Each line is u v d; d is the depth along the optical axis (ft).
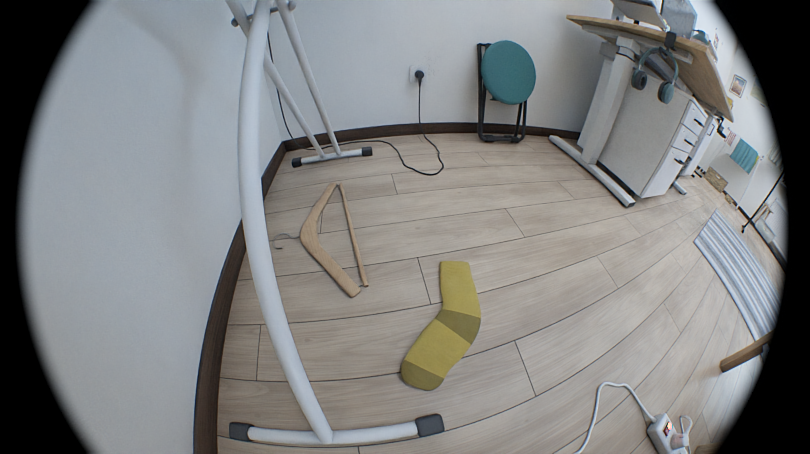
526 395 0.981
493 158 2.896
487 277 1.596
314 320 1.363
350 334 1.309
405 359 1.167
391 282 1.584
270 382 1.036
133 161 0.594
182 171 1.011
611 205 2.250
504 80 2.573
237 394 0.937
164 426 0.423
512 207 2.160
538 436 0.785
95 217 0.376
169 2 0.457
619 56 1.541
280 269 1.642
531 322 1.318
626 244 1.762
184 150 1.015
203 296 1.113
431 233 1.914
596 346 1.108
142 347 0.517
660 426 0.459
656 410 0.607
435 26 2.215
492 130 3.526
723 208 2.611
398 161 2.775
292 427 0.862
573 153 3.030
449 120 3.331
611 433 0.647
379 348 1.250
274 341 0.705
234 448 0.683
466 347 1.210
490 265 1.671
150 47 0.494
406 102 3.008
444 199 2.235
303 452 0.765
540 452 0.711
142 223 0.674
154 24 0.440
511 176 2.582
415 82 2.769
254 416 0.863
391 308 1.443
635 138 2.000
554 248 1.770
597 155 2.662
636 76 1.250
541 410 0.896
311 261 1.706
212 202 1.359
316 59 2.291
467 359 1.185
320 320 1.366
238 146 0.644
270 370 1.091
